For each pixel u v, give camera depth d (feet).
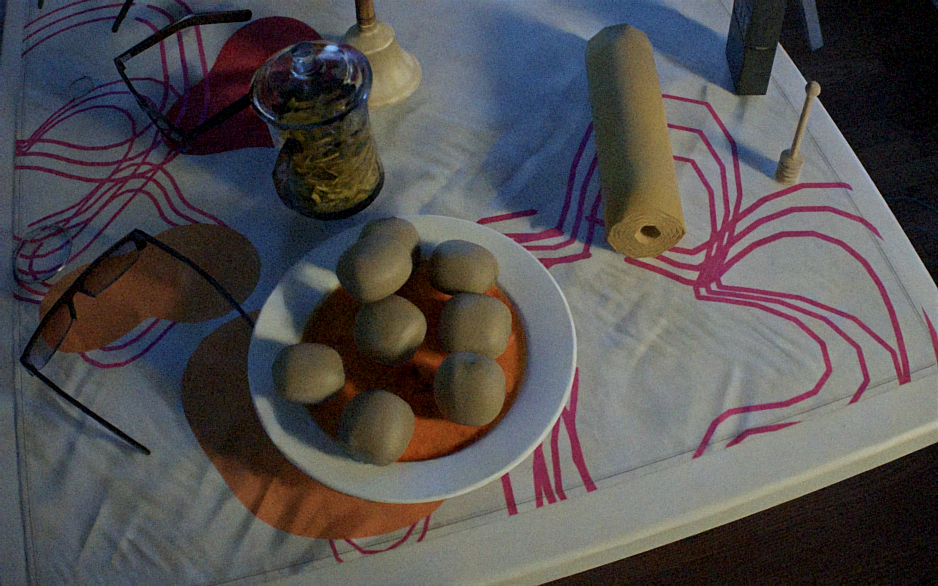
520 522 2.129
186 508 2.178
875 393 2.237
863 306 2.373
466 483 2.065
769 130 2.709
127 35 3.103
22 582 2.084
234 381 2.357
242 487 2.202
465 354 2.111
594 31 2.964
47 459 2.258
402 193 2.647
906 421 2.193
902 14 6.507
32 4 3.262
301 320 2.343
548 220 2.571
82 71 3.022
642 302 2.418
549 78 2.858
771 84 2.810
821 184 2.594
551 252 2.515
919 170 5.695
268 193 2.675
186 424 2.298
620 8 3.020
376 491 2.066
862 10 6.533
